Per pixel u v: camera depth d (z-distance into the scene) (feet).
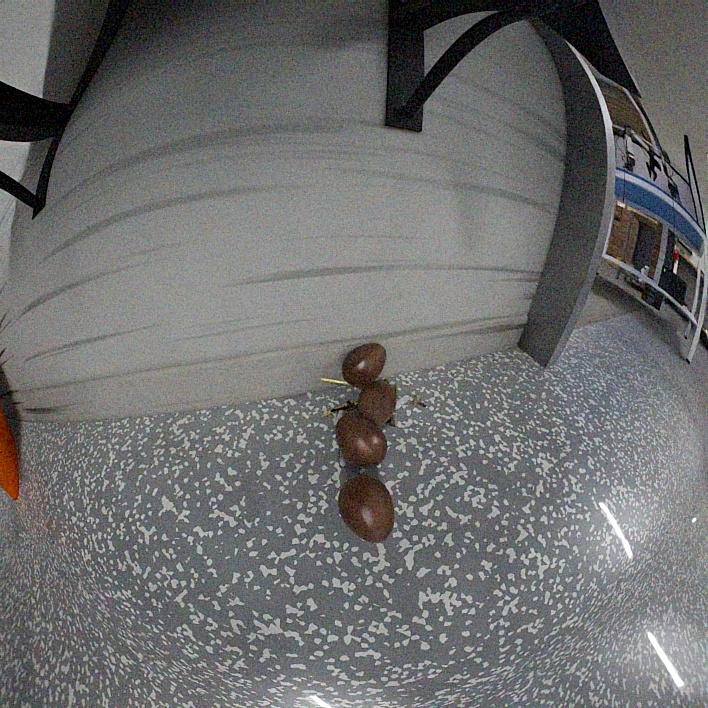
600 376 1.505
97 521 0.514
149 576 0.439
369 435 0.922
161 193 0.649
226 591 0.510
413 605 0.526
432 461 1.021
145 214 0.663
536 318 1.622
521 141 0.904
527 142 0.911
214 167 0.676
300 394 1.353
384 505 0.706
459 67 0.620
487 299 1.461
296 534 0.739
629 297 4.095
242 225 0.833
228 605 0.464
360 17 0.389
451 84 0.680
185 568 0.537
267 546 0.687
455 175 0.955
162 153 0.564
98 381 0.886
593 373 1.541
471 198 1.043
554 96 0.707
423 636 0.415
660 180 1.792
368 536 0.656
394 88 0.655
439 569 0.631
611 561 0.378
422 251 1.138
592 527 0.604
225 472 0.918
